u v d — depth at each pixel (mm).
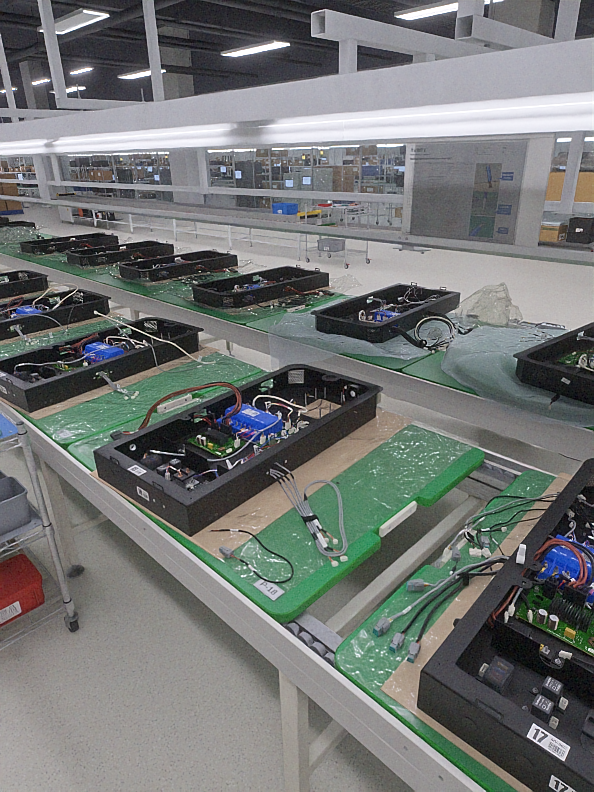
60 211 15384
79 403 2166
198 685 1883
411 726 926
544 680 992
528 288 7103
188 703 1822
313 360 2775
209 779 1598
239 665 1953
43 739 1719
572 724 916
